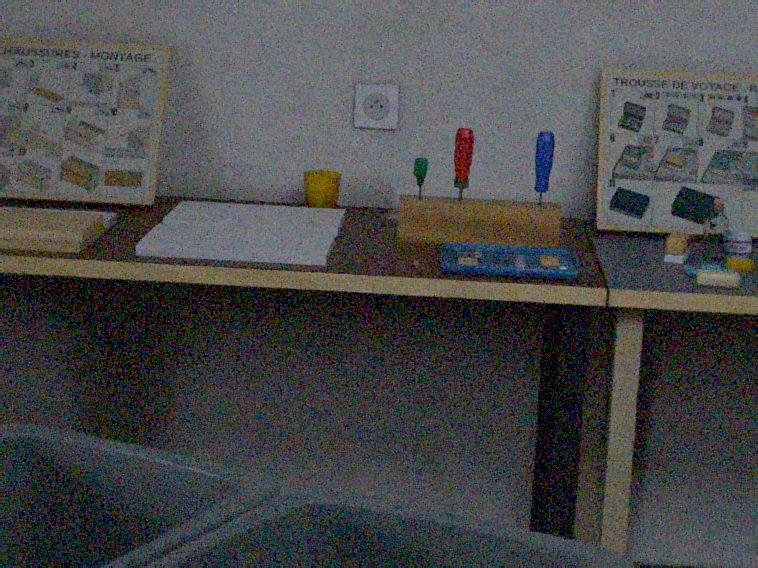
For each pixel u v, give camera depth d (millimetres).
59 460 1404
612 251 2968
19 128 3213
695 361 3362
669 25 3236
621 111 3196
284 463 3445
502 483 3430
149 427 3444
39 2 3286
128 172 3184
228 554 1201
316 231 2977
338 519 1282
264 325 3390
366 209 3278
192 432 3441
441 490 3440
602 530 2787
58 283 3394
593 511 3334
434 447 3422
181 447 3449
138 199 3168
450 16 3253
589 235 3127
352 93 3291
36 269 2706
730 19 3228
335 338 3388
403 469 3435
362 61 3278
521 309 3358
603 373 3279
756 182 3151
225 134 3319
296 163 3323
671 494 3418
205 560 1177
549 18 3244
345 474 3443
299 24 3270
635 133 3183
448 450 3422
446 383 3395
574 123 3281
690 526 3429
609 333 3263
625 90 3207
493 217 2952
